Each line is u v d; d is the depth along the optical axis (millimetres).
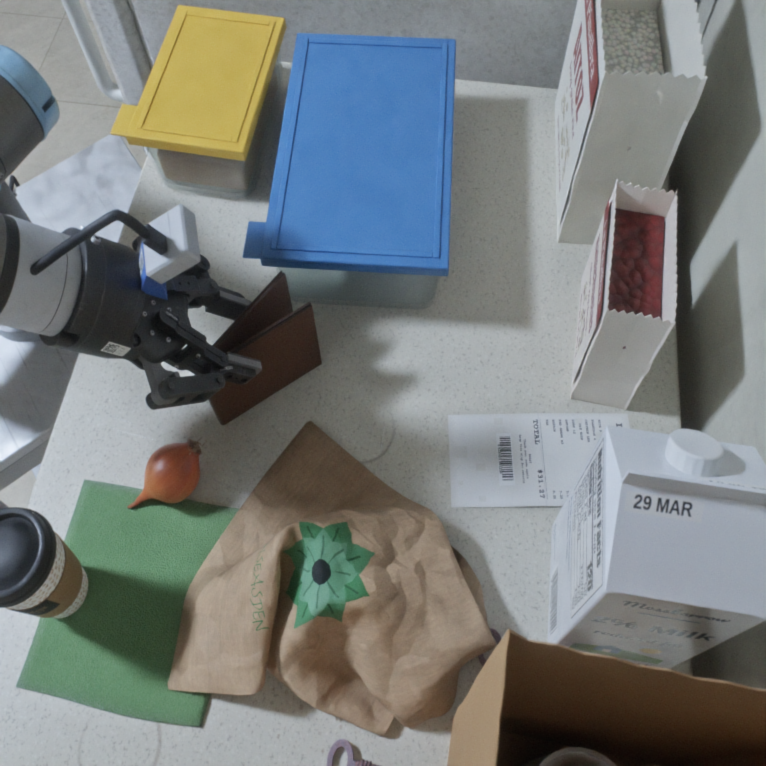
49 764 557
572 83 713
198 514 636
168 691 575
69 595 567
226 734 564
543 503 635
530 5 836
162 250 473
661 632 470
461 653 537
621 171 667
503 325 714
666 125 619
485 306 723
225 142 715
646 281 600
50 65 2168
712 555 407
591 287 642
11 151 518
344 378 692
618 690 318
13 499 1597
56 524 637
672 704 318
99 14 937
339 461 654
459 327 714
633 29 706
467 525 630
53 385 902
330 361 700
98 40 2210
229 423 675
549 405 677
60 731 567
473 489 643
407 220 670
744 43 675
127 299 496
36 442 878
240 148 711
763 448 550
